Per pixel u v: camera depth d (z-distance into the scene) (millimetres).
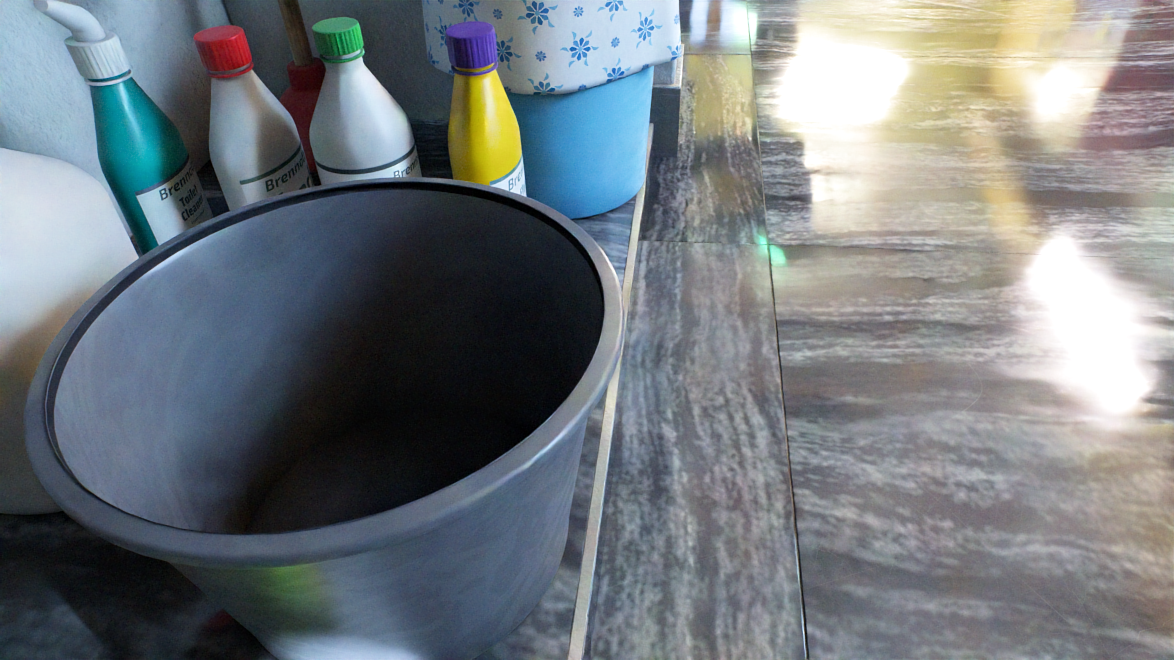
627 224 873
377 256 580
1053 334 780
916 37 1405
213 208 935
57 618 527
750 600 571
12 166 528
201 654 502
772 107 1205
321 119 624
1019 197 979
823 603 567
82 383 431
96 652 507
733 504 637
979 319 802
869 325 801
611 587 583
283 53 1078
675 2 770
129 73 648
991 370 744
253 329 560
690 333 802
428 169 989
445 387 641
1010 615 554
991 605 561
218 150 648
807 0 1581
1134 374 733
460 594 420
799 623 556
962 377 738
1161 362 744
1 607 536
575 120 800
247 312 553
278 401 590
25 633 521
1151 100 1169
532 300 554
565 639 500
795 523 621
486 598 443
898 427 694
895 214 960
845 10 1527
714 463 670
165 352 503
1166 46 1313
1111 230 916
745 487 649
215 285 530
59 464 362
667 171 1065
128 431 461
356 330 606
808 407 716
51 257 524
